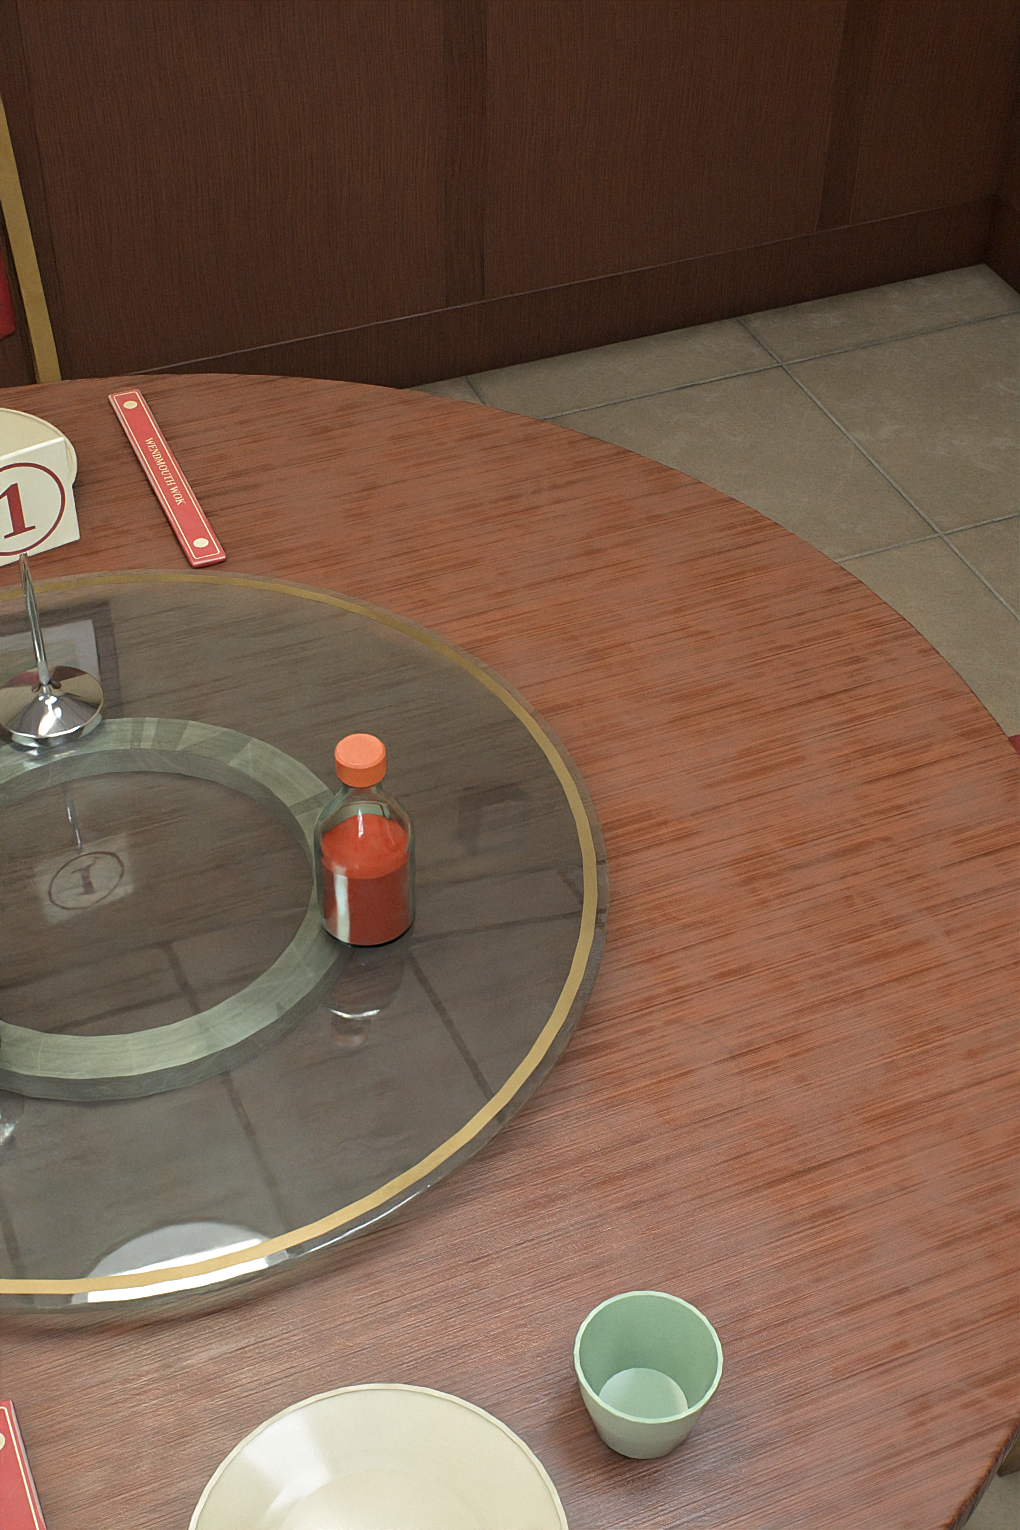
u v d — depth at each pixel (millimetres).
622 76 2836
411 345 2984
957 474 2896
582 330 3088
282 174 2730
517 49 2747
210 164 2680
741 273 3136
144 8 2514
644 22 2796
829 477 2886
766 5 2854
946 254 3274
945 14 2980
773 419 2988
